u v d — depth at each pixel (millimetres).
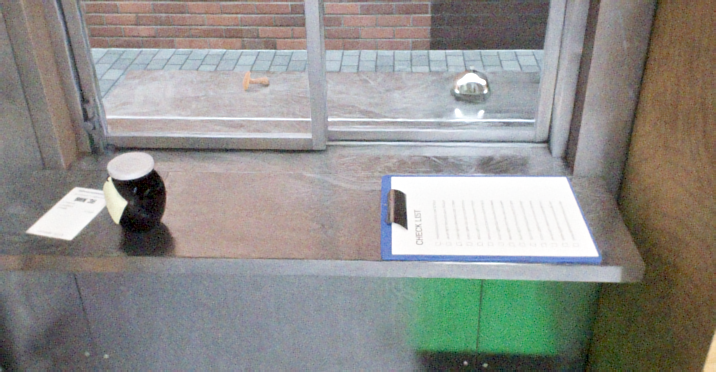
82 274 1363
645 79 1086
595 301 1329
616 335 1213
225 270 1033
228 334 1421
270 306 1379
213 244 1050
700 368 877
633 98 1123
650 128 1062
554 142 1237
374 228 1077
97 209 1134
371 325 1389
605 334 1276
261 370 1466
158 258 1028
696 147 898
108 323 1423
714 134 848
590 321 1353
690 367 907
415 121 1380
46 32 1175
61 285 1379
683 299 933
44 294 1393
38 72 1156
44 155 1234
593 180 1182
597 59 1094
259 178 1208
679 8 958
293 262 1019
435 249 1022
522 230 1058
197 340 1433
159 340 1439
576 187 1165
